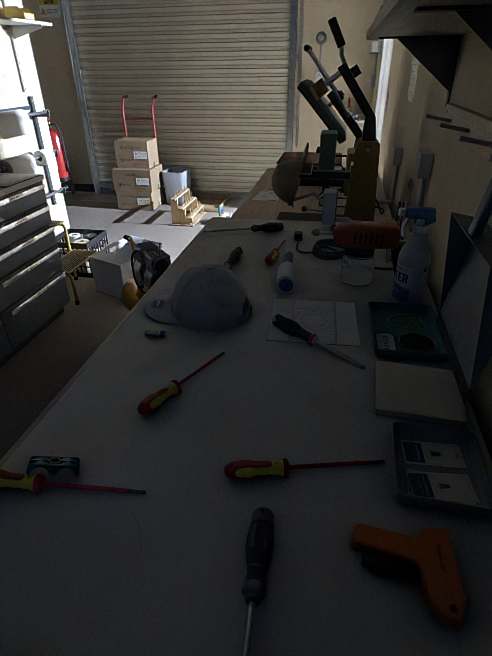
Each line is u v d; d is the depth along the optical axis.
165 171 5.279
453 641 0.481
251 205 2.344
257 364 0.929
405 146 2.110
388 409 0.783
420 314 1.097
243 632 0.491
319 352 0.965
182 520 0.613
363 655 0.471
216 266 1.076
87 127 5.485
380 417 0.786
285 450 0.722
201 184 5.582
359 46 4.624
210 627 0.496
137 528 0.603
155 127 5.346
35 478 0.646
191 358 0.951
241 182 5.482
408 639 0.483
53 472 0.658
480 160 0.980
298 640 0.484
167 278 1.310
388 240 1.186
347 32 4.584
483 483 0.648
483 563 0.555
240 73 4.899
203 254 1.472
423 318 1.079
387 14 0.681
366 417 0.787
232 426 0.771
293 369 0.913
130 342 1.009
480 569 0.549
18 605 0.519
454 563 0.531
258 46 4.740
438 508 0.616
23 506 0.636
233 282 1.055
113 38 4.959
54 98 5.460
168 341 1.011
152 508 0.630
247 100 5.025
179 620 0.503
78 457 0.714
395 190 2.286
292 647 0.478
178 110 5.203
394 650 0.474
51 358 2.566
